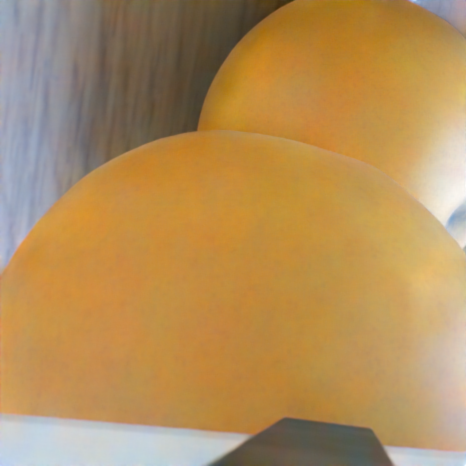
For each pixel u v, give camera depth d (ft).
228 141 0.374
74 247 0.333
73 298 0.319
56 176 0.702
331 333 0.314
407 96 0.603
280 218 0.333
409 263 0.344
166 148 0.374
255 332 0.308
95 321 0.312
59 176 0.703
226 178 0.346
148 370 0.304
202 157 0.359
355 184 0.365
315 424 0.235
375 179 0.381
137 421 0.303
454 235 0.667
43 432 0.216
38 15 0.647
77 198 0.361
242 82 0.629
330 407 0.306
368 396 0.312
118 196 0.346
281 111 0.604
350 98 0.598
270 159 0.360
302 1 0.669
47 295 0.326
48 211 0.378
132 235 0.326
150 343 0.306
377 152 0.594
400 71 0.609
